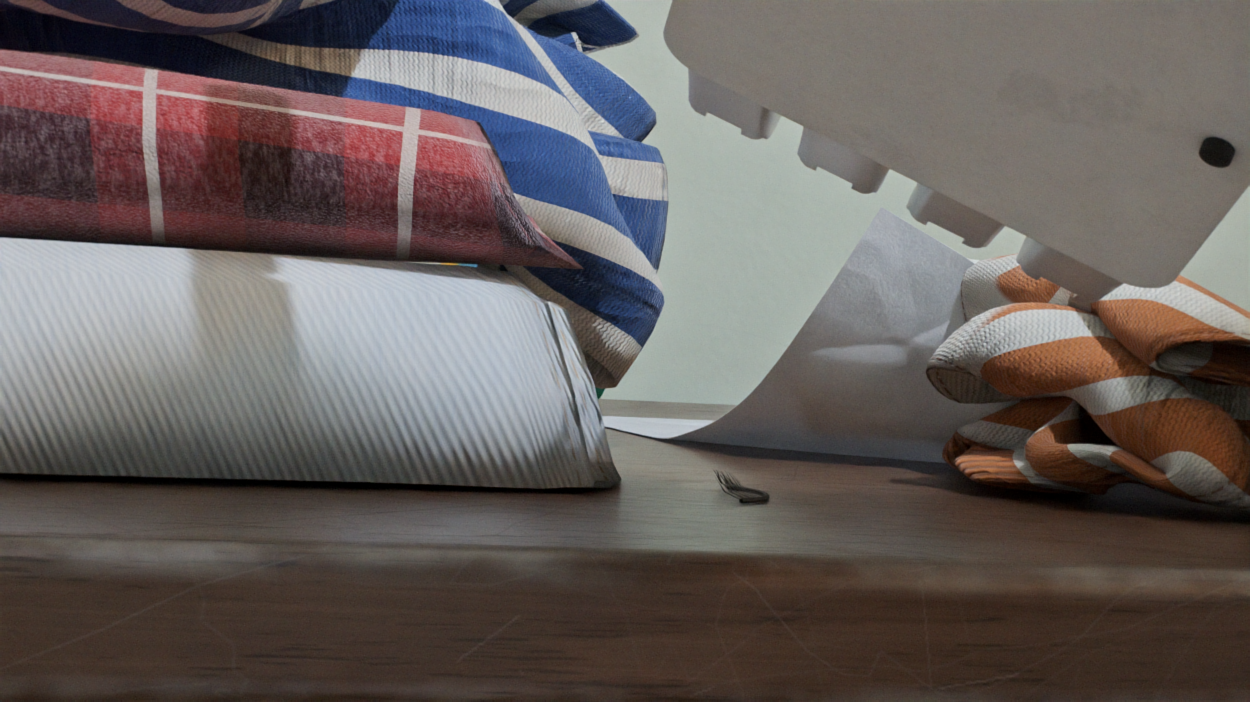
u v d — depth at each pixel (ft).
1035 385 1.643
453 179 1.478
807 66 1.120
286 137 1.458
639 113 1.967
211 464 1.416
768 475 1.757
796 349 1.866
